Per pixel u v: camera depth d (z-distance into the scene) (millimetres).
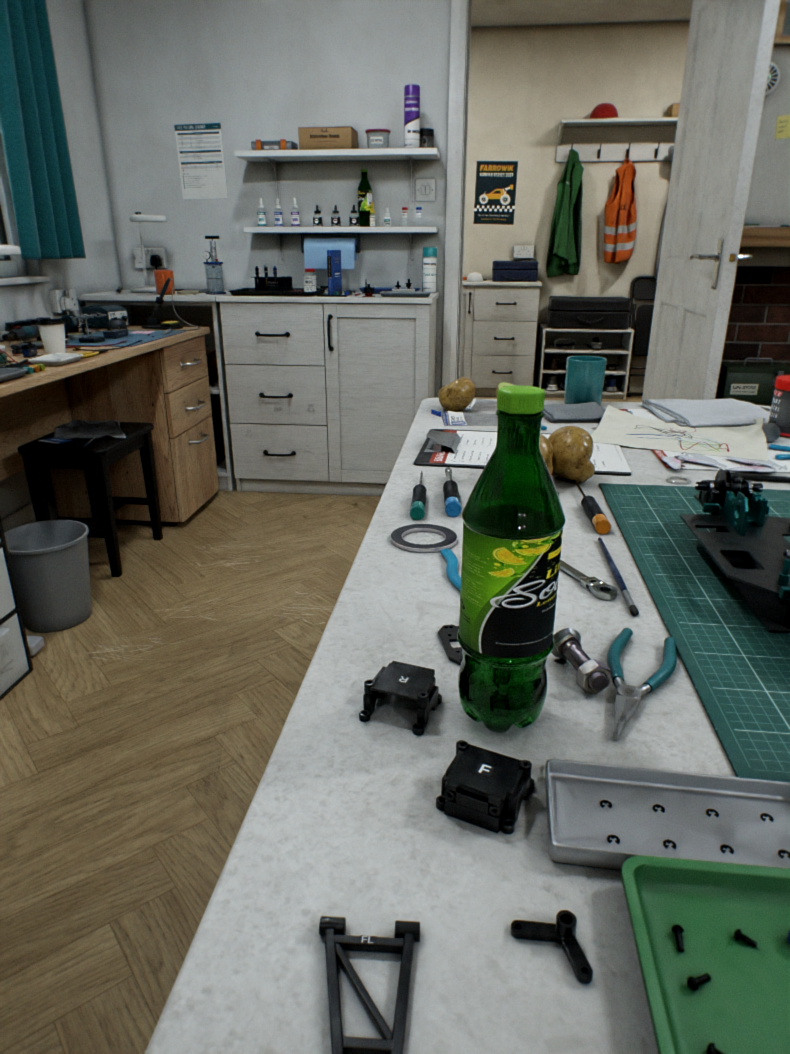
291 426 3126
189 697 1786
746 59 2135
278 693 1803
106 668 1909
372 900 361
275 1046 295
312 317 2945
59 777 1516
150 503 2686
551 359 5303
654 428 1291
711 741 478
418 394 3010
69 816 1412
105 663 1932
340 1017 300
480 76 4981
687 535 812
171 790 1480
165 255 3324
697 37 2693
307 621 2150
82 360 2084
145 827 1386
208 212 3244
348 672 555
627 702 504
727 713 501
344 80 2990
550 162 5123
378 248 3216
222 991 317
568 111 4996
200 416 2961
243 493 3268
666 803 420
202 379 2965
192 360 2854
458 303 3263
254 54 2994
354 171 3112
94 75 3094
